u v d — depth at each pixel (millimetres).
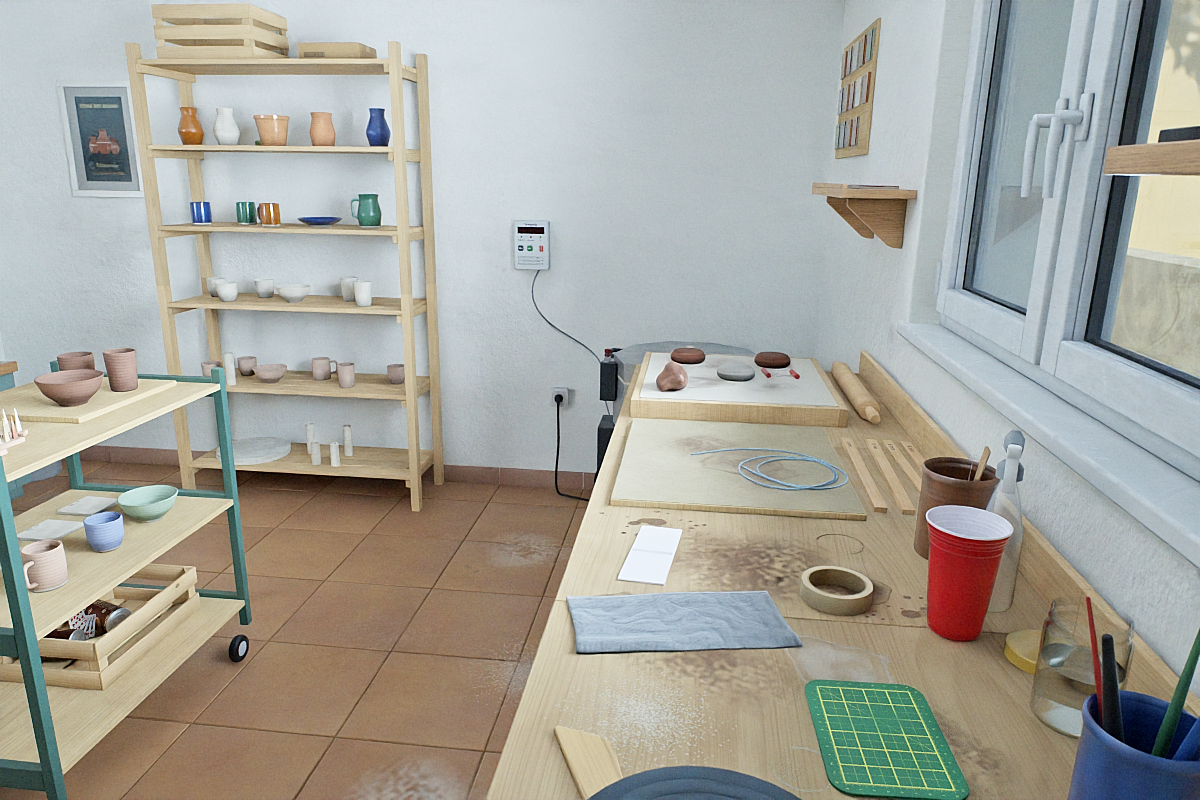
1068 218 1279
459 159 3484
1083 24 1258
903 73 2170
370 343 3753
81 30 3535
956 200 1841
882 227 2089
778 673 953
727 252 3451
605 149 3401
